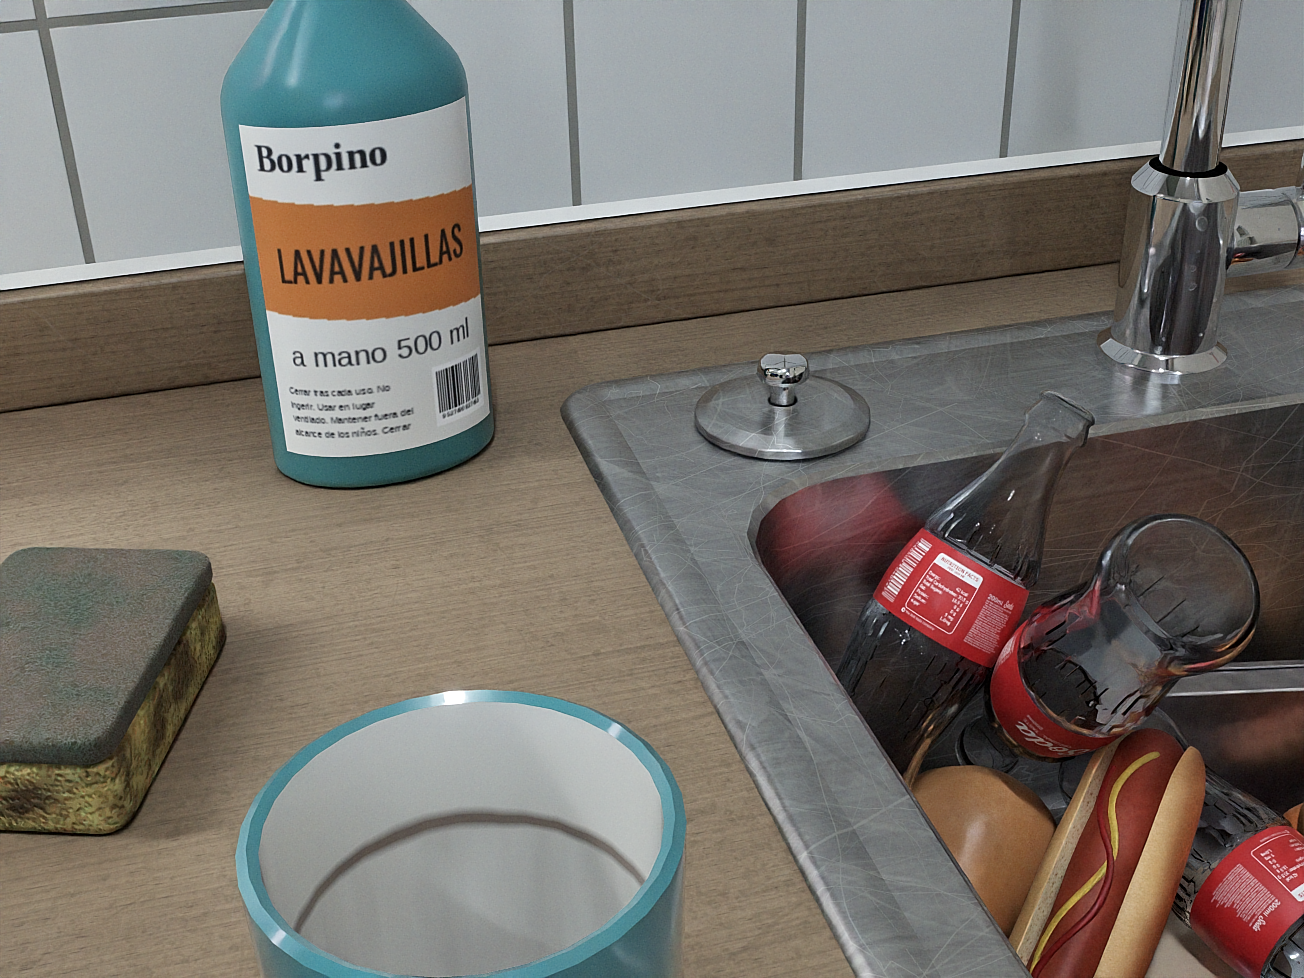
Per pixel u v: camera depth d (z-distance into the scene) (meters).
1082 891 0.531
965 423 0.605
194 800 0.427
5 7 0.571
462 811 0.325
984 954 0.370
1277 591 0.660
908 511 0.591
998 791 0.579
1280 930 0.518
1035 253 0.735
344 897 0.316
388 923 0.329
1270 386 0.628
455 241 0.547
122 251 0.626
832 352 0.660
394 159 0.518
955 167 0.710
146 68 0.595
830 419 0.594
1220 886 0.535
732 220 0.684
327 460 0.566
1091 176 0.723
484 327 0.580
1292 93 0.743
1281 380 0.632
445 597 0.511
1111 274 0.739
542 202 0.665
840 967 0.370
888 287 0.721
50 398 0.637
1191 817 0.533
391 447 0.566
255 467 0.591
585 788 0.314
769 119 0.676
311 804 0.300
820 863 0.396
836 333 0.686
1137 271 0.624
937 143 0.703
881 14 0.667
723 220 0.683
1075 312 0.701
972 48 0.686
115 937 0.383
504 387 0.646
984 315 0.700
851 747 0.437
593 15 0.633
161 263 0.630
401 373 0.554
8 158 0.597
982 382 0.636
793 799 0.417
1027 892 0.569
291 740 0.449
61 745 0.399
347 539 0.544
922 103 0.692
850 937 0.374
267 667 0.480
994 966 0.366
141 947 0.380
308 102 0.502
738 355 0.668
